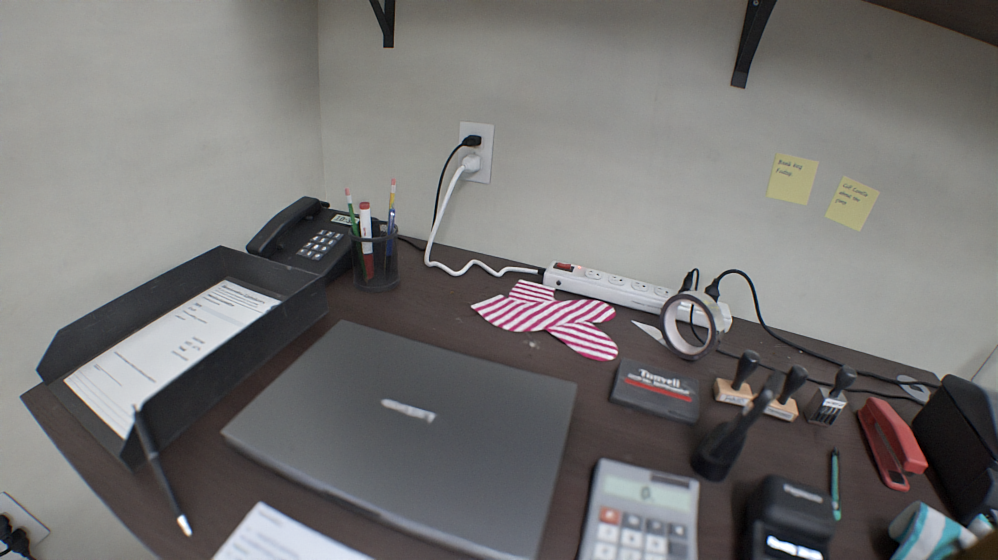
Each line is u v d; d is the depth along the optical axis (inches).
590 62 22.74
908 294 21.37
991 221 16.96
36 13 10.32
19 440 13.34
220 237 24.95
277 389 15.63
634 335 23.62
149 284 18.92
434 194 31.13
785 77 19.01
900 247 20.39
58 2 10.94
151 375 15.75
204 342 18.46
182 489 11.62
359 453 13.56
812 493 11.86
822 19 16.61
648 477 13.86
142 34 15.24
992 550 5.24
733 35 19.02
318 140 31.77
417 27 24.94
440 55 25.52
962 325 20.39
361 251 24.19
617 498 13.35
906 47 15.30
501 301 25.33
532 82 24.56
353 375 17.05
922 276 20.46
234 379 16.35
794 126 20.11
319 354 17.95
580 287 26.82
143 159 17.88
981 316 19.51
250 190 26.46
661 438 16.68
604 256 28.82
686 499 13.12
